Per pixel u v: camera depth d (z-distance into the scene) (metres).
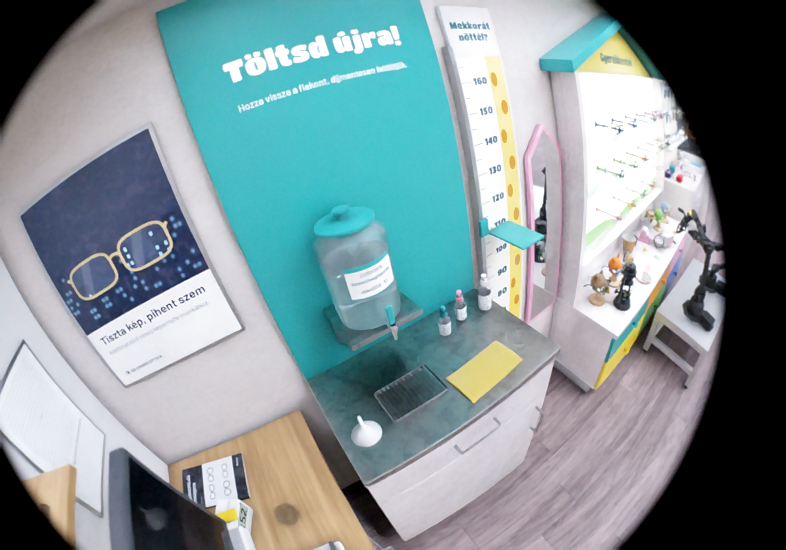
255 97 0.651
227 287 0.839
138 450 0.839
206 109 0.619
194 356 0.877
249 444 0.997
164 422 0.921
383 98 0.764
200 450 1.026
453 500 1.094
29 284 0.582
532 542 0.994
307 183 0.789
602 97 1.059
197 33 0.525
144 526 0.273
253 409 1.039
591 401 1.460
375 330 0.828
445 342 1.017
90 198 0.585
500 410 0.856
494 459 1.053
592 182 1.236
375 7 0.638
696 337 1.062
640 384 1.368
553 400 1.579
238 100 0.639
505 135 0.962
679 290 1.359
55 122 0.475
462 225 1.038
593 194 1.274
